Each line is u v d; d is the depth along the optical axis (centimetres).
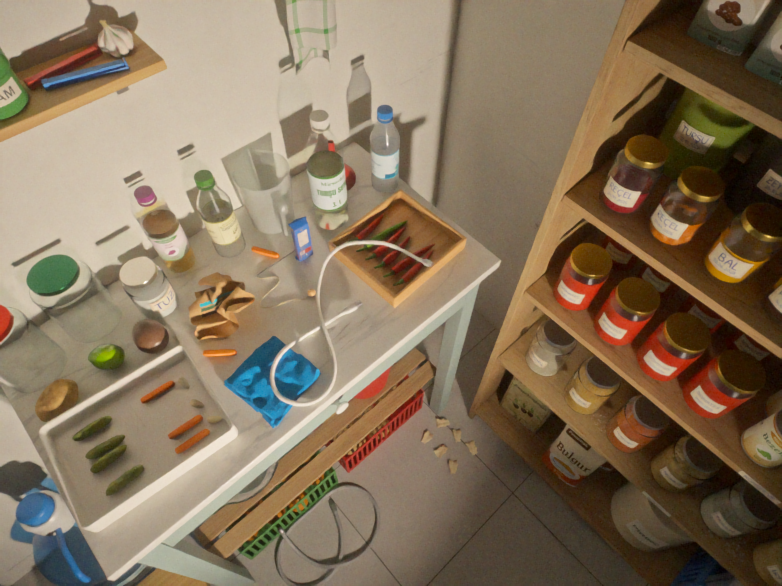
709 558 146.7
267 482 141.7
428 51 133.2
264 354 100.7
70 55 76.6
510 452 182.6
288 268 113.0
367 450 175.4
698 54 67.0
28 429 92.9
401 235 117.7
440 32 131.7
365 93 127.0
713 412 100.3
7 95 67.2
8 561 148.6
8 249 90.1
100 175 93.1
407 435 184.9
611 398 141.2
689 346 96.8
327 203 111.2
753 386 92.8
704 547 122.8
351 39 113.1
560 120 126.9
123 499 86.8
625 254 116.5
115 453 88.8
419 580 160.8
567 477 165.7
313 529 167.8
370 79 125.1
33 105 70.5
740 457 99.5
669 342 98.2
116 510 82.7
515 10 118.9
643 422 120.8
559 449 159.3
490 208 167.6
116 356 96.9
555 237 107.7
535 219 154.3
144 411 94.9
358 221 116.0
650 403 123.3
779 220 75.0
